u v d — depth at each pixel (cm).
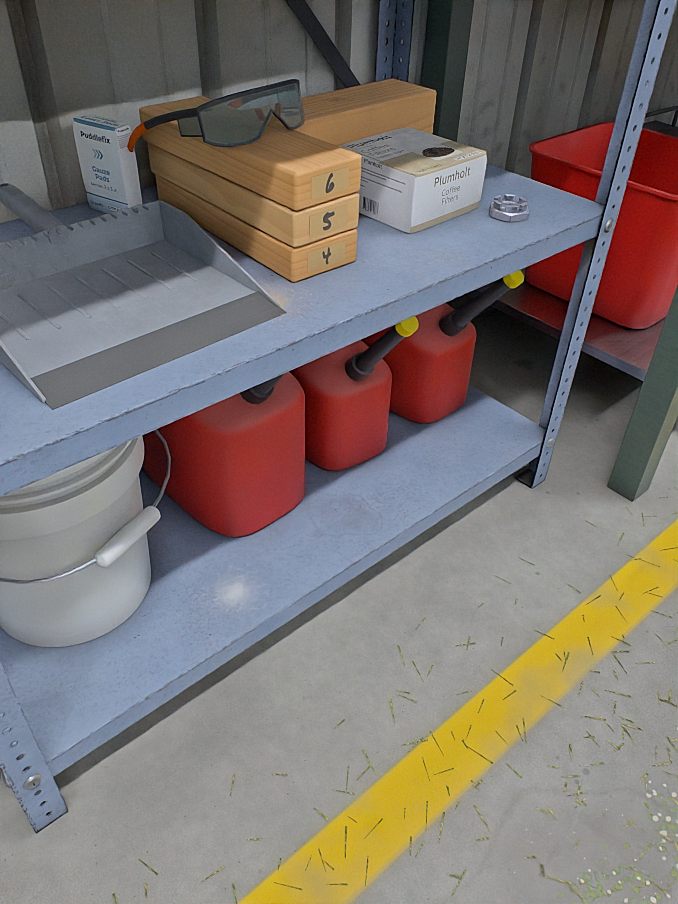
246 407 89.1
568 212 93.2
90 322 68.3
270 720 89.2
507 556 110.9
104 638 85.8
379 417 107.4
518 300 131.8
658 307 122.3
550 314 128.1
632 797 83.2
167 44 90.4
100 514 75.3
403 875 76.2
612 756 86.9
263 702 91.1
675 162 130.0
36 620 80.9
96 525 75.6
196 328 67.8
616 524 116.9
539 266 132.4
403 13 107.7
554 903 74.6
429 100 103.3
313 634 99.1
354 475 109.1
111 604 84.0
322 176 71.2
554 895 75.1
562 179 120.2
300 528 100.4
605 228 94.5
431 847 78.4
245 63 98.4
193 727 88.3
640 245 115.1
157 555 96.0
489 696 92.5
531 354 155.6
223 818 80.2
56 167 90.6
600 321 126.7
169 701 90.8
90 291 73.0
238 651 87.8
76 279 74.9
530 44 135.1
